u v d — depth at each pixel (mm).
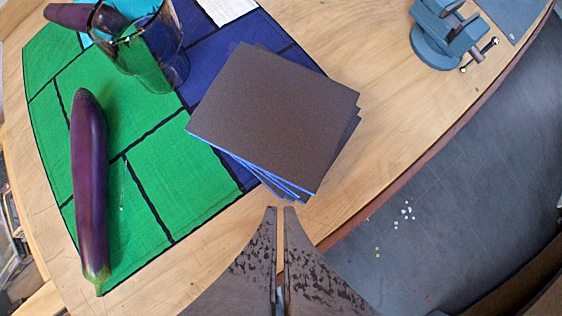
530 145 1223
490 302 868
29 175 268
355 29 326
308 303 66
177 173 274
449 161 1183
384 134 292
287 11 330
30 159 274
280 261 258
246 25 321
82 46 313
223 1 330
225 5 328
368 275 1055
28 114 289
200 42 313
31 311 319
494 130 1234
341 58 314
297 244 92
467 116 302
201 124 218
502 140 1222
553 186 1166
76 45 314
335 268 1061
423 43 311
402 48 322
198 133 216
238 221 267
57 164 272
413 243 1090
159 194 269
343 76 308
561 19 1617
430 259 1072
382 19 333
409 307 1020
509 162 1193
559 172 1190
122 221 260
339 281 74
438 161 1181
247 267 80
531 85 1331
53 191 264
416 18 299
